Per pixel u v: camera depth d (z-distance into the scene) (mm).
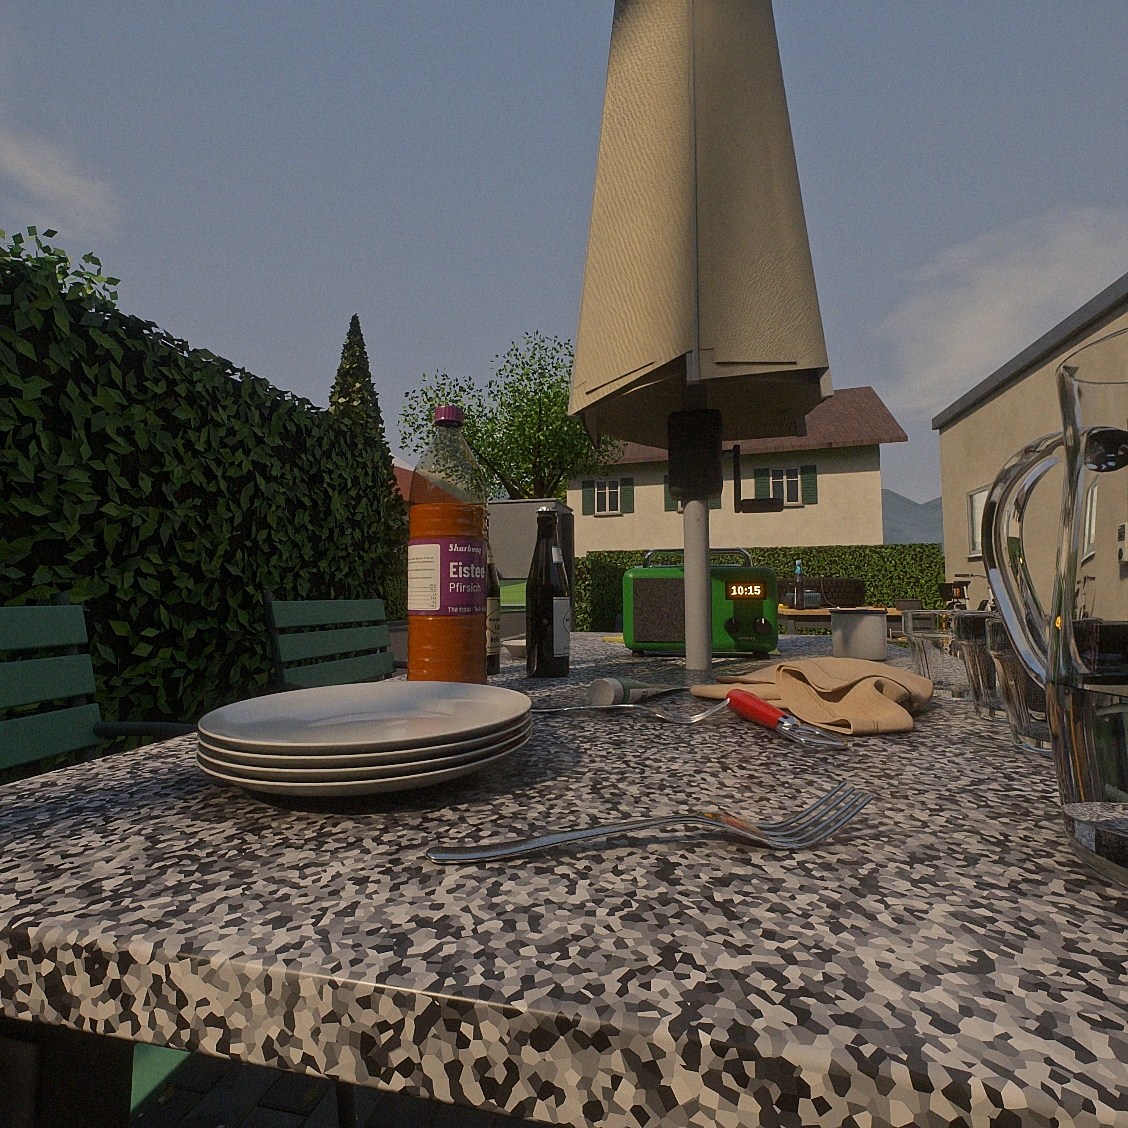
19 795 331
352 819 290
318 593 1849
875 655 941
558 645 773
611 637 1364
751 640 973
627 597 1010
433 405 11351
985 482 7152
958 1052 143
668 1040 150
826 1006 159
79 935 195
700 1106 147
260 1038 176
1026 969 175
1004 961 178
